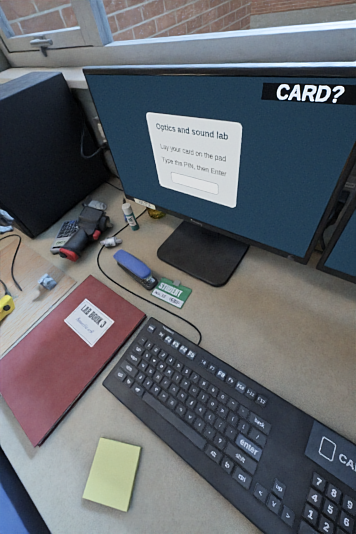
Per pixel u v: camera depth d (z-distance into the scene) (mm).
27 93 617
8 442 429
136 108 426
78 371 472
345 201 425
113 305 555
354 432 360
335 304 486
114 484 361
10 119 610
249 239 479
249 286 544
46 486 381
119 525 340
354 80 237
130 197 647
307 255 418
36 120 657
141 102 411
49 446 415
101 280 629
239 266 583
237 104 318
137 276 607
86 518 350
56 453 407
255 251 604
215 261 589
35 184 720
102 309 553
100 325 528
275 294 521
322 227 366
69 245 651
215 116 348
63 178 784
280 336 465
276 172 349
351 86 240
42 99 650
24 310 605
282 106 289
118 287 605
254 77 286
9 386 477
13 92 596
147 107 410
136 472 372
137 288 593
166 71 348
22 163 670
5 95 589
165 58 578
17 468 403
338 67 239
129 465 372
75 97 747
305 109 277
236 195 422
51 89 658
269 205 395
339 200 410
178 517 335
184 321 518
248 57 477
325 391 398
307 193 342
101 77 427
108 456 384
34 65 891
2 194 660
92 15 610
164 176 504
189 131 392
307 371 420
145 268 554
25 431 421
